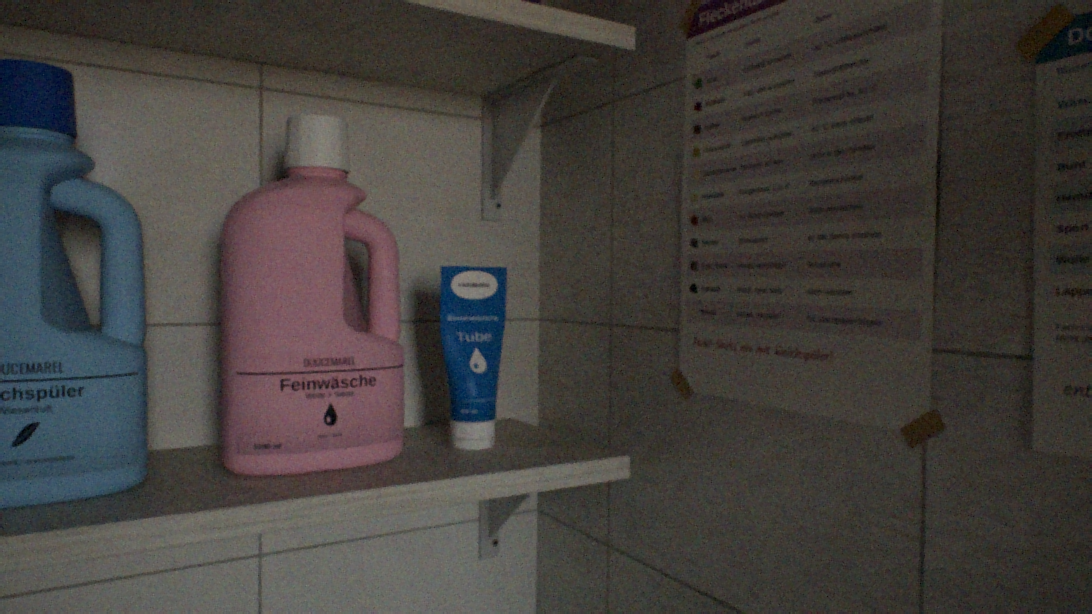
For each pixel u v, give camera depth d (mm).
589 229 713
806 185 495
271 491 490
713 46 571
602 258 695
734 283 551
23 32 560
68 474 455
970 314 406
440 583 743
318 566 681
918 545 432
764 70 527
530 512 794
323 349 535
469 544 758
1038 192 376
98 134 586
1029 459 381
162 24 551
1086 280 358
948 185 416
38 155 443
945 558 418
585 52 607
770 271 522
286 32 566
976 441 403
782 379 515
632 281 657
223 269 530
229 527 453
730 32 555
